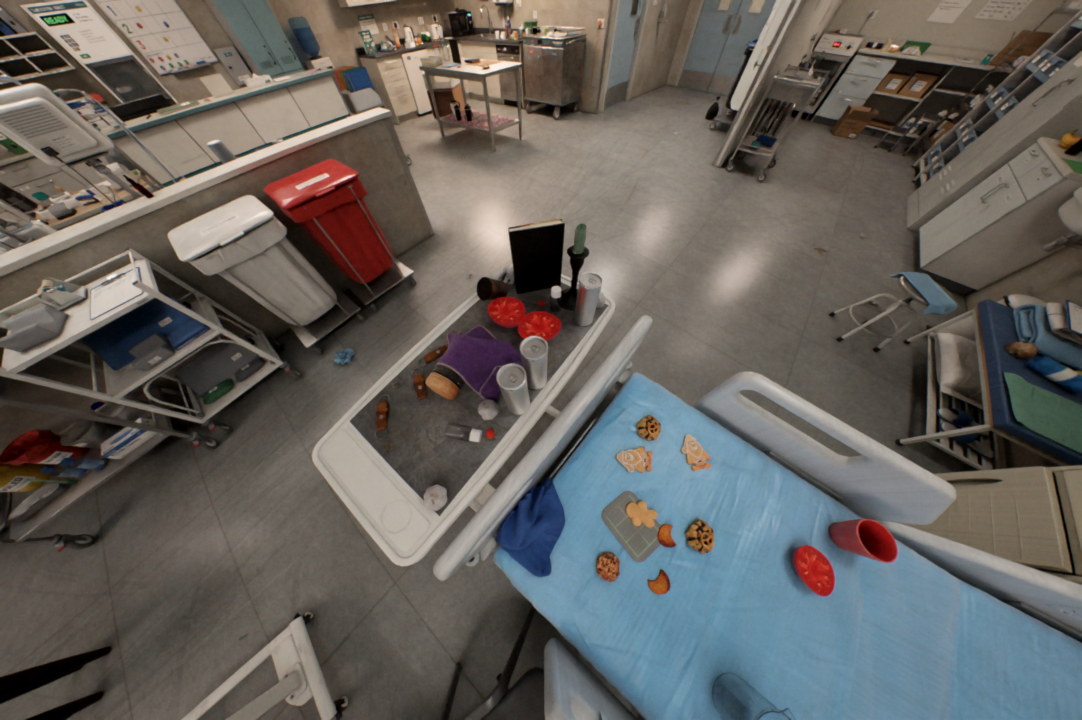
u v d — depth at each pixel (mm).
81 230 1007
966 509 925
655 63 4656
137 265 1111
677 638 588
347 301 1919
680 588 639
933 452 1337
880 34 3356
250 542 1225
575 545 701
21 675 793
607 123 4038
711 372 1653
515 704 626
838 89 3679
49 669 845
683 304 1952
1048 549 706
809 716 504
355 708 924
